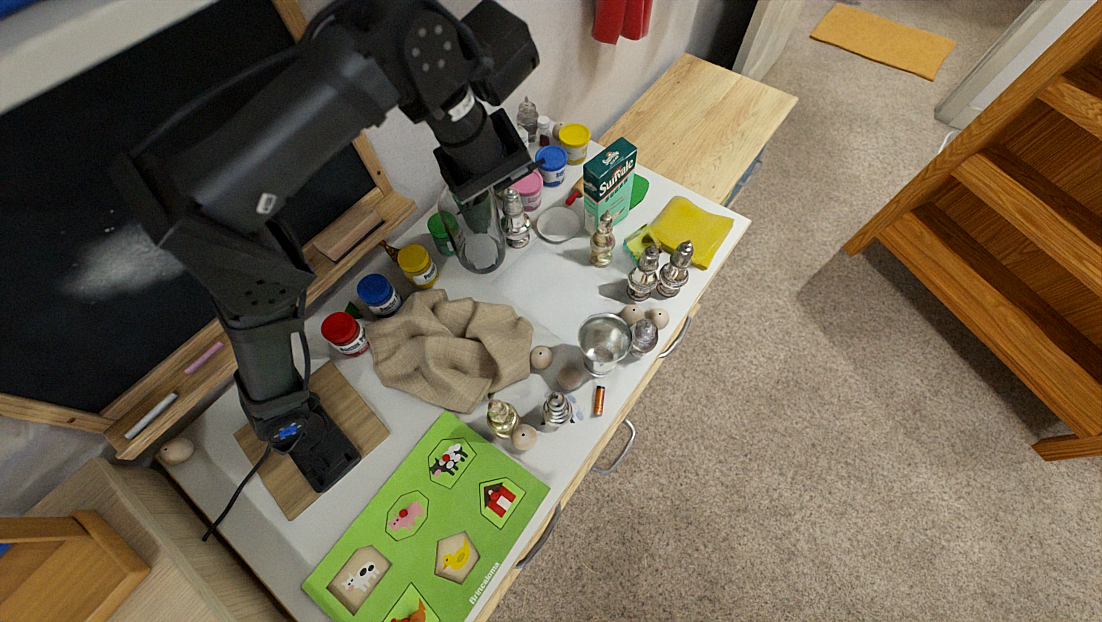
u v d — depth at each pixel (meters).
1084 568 1.170
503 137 0.488
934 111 1.994
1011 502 1.246
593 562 1.196
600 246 0.731
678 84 1.410
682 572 1.182
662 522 1.239
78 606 0.487
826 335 1.494
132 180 0.295
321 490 0.603
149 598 0.496
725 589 1.162
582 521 1.243
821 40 2.238
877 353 1.461
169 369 0.595
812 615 1.133
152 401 0.588
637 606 1.148
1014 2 2.378
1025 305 1.339
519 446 0.614
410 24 0.295
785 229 1.703
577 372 0.657
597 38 0.948
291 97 0.299
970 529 1.217
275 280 0.359
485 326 0.704
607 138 1.303
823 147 1.902
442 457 0.617
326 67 0.294
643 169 0.893
